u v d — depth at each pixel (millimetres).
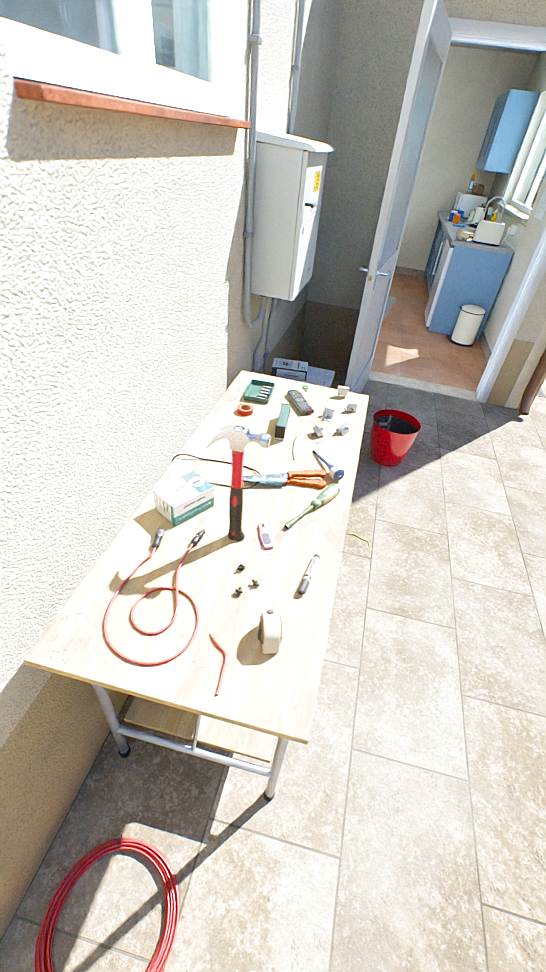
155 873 1158
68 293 766
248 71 1322
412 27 2400
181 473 1281
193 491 1118
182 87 1050
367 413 3249
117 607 915
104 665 817
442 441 3058
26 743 952
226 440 1438
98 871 1150
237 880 1165
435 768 1429
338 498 1272
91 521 1014
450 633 1842
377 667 1687
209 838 1226
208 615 926
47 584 898
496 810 1356
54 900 1087
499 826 1324
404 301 5739
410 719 1545
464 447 3029
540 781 1434
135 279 965
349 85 2595
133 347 1023
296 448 1446
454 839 1286
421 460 2842
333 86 2599
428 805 1346
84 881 1133
